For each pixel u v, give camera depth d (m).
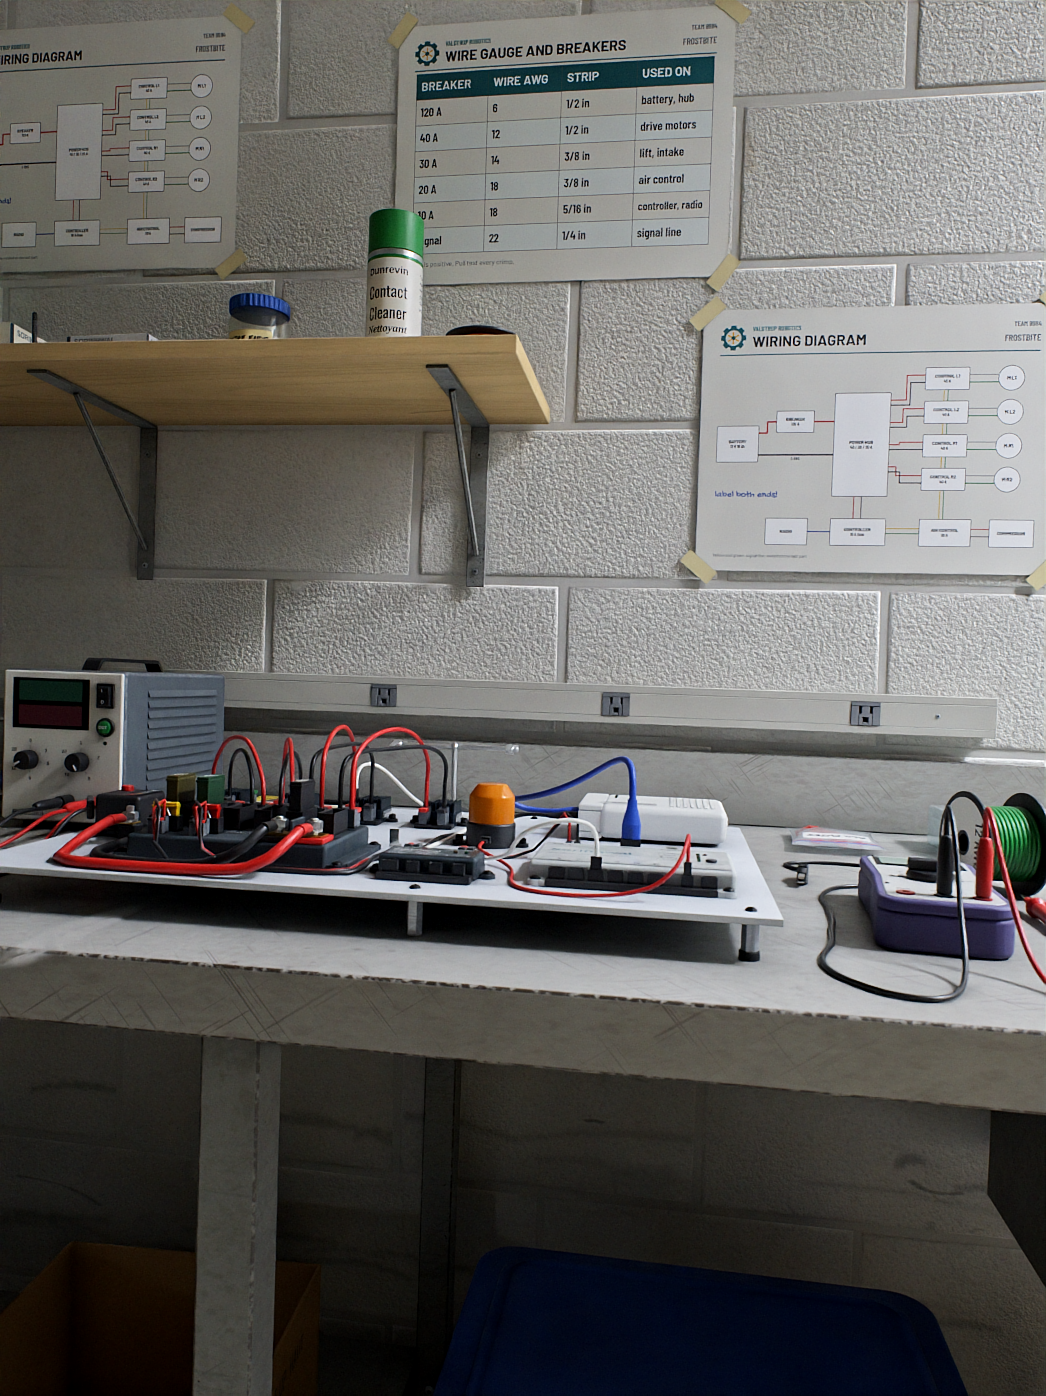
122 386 1.186
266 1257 0.658
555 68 1.283
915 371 1.223
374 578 1.339
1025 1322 1.234
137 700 1.041
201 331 1.366
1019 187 1.206
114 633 1.395
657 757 1.262
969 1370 1.246
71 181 1.384
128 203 1.373
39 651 1.413
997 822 0.851
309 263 1.341
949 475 1.220
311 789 0.774
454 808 0.938
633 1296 1.016
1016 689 1.219
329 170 1.334
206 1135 0.639
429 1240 1.268
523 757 1.287
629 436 1.282
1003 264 1.211
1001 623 1.220
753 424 1.254
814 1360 0.929
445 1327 1.267
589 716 1.264
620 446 1.284
